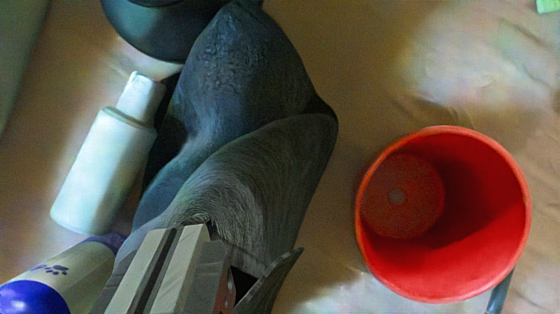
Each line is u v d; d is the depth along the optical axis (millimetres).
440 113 352
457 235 317
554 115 352
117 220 356
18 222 357
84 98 352
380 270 266
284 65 295
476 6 348
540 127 352
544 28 349
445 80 351
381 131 353
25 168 354
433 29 349
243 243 162
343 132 353
